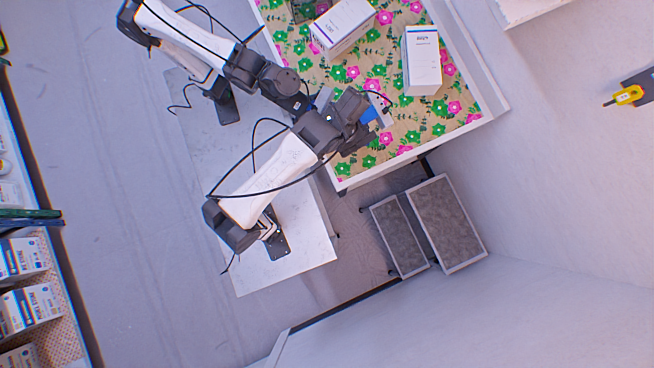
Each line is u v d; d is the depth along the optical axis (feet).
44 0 6.525
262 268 3.032
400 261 5.004
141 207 5.947
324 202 5.956
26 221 5.199
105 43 6.395
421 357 2.844
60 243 5.859
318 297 5.724
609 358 1.902
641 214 2.152
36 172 6.039
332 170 3.048
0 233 5.885
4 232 5.887
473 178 4.287
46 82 6.284
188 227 5.896
